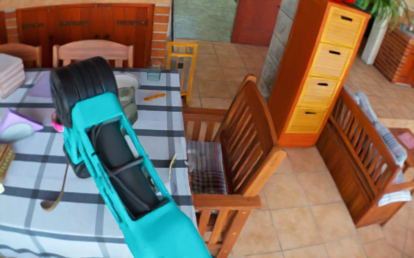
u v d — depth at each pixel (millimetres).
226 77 3106
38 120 1036
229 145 1411
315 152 2377
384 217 2020
